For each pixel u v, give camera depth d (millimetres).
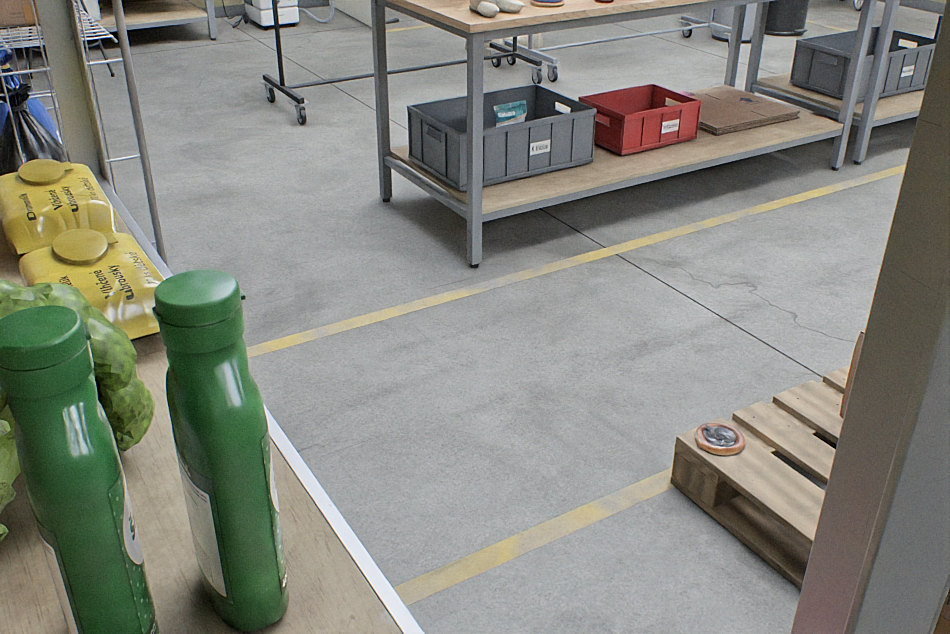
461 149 3265
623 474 2314
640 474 2314
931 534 192
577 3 3117
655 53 5995
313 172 4113
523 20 2927
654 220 3676
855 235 3563
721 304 3080
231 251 3410
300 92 5187
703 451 2164
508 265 3323
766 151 3862
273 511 497
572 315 3010
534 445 2414
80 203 944
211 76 5462
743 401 2593
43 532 442
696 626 1895
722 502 2182
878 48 3984
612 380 2681
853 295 3140
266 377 2685
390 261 3345
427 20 3131
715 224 3644
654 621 1906
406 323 2959
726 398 2605
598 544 2099
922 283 195
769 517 2148
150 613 490
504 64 5736
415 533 2127
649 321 2979
